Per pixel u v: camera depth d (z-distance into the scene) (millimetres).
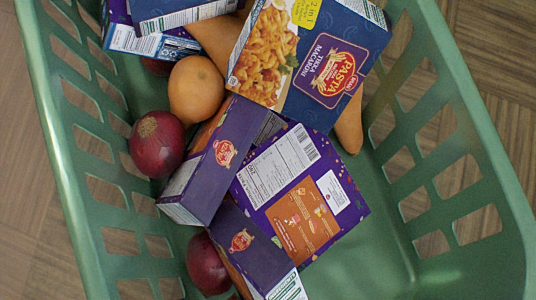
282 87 516
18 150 663
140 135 563
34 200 647
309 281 617
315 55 492
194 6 517
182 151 581
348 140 619
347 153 653
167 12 511
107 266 410
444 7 704
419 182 546
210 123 581
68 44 512
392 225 631
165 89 676
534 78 679
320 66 500
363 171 648
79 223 404
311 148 579
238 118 529
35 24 445
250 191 569
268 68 502
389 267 620
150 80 679
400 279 616
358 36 478
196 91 553
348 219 561
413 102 672
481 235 631
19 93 682
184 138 584
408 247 619
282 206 565
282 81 512
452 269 524
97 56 692
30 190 650
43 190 650
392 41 692
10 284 622
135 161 569
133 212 524
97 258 398
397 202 614
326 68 501
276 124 624
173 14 516
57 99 433
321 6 458
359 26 471
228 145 521
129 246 633
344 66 499
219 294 586
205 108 561
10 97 681
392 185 614
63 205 410
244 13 595
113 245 633
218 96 568
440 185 646
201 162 509
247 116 534
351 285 616
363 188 643
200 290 578
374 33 475
